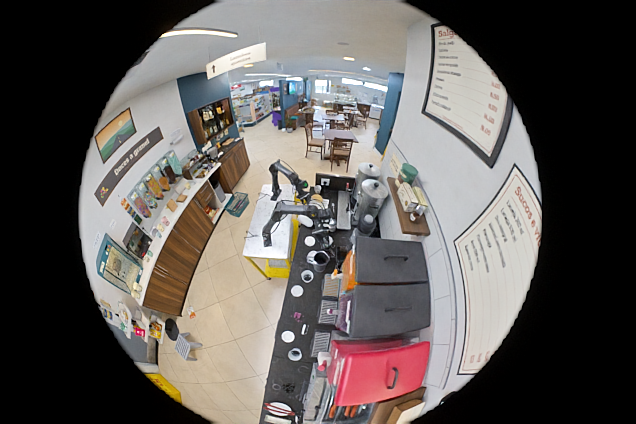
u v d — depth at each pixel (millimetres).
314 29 590
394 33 347
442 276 367
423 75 373
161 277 1041
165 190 1403
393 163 989
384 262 488
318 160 3731
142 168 957
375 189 989
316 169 3452
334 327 785
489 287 126
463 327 157
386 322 344
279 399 359
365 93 8157
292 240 1996
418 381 120
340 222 1329
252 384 781
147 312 794
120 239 633
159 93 694
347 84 7888
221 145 2673
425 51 227
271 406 279
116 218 577
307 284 998
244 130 5857
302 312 862
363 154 4065
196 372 636
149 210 1132
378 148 3992
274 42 899
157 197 1263
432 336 270
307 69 4205
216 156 2330
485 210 204
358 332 334
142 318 539
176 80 841
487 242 183
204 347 1016
